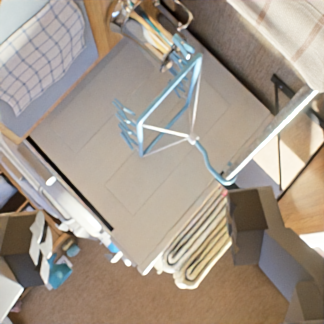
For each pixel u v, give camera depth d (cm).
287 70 83.8
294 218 60.9
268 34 35.8
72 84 90.2
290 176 120.9
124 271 252.4
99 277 251.5
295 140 102.6
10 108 76.0
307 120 91.5
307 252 11.0
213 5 87.9
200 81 99.2
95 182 94.3
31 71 72.9
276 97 88.1
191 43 101.1
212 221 100.0
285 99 92.4
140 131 72.4
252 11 35.5
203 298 250.5
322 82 35.1
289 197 76.3
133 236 92.3
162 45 80.4
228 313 249.3
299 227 54.7
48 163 94.9
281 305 250.8
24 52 67.2
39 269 12.7
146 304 249.2
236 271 253.9
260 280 253.2
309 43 32.8
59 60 77.9
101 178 94.5
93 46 85.7
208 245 99.6
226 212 13.6
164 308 249.0
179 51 87.7
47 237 13.7
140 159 95.4
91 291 249.9
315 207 55.2
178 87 92.0
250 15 36.0
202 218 100.0
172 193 94.3
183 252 98.2
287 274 11.6
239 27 86.2
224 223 100.7
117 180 94.4
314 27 30.8
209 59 100.5
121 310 248.2
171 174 95.1
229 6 83.6
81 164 95.0
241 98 98.8
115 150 95.8
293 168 115.3
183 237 99.3
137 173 94.8
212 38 98.4
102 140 96.2
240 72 99.6
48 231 13.9
